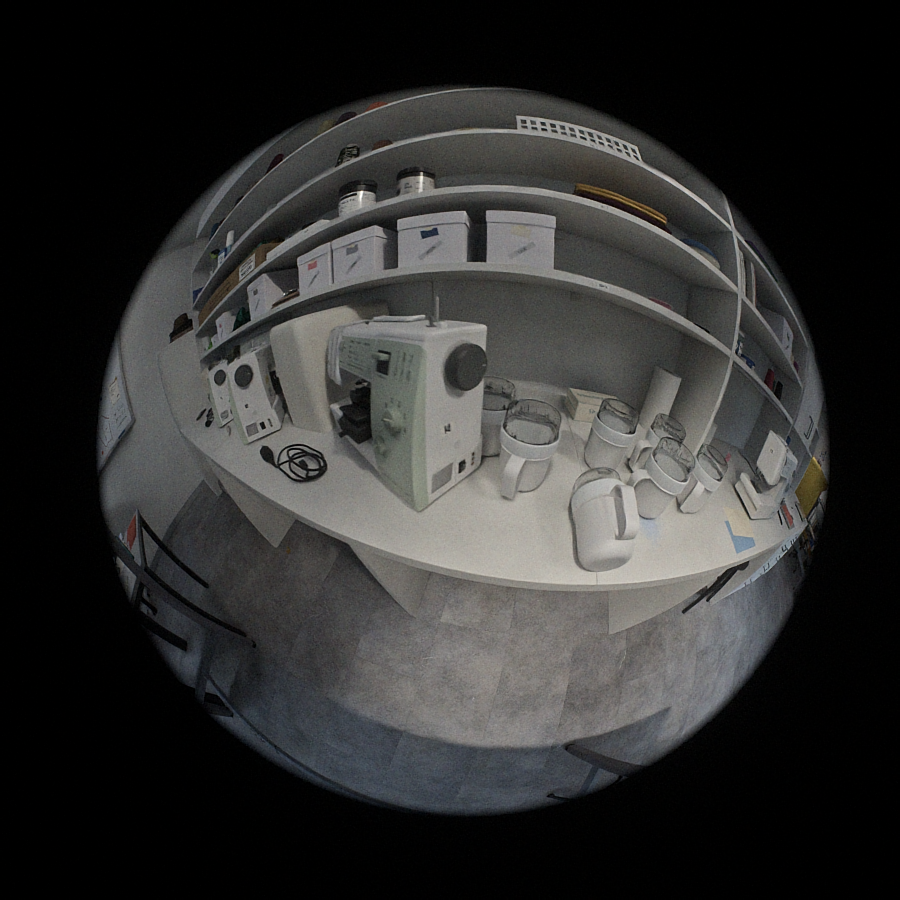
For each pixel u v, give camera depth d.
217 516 0.987
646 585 0.263
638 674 0.409
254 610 0.602
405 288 0.676
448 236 0.357
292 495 0.395
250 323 0.541
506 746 0.265
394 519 0.375
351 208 0.301
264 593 0.708
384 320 0.380
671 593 0.407
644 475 0.325
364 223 0.375
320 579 0.874
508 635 0.734
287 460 0.475
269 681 0.308
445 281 0.640
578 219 0.303
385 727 0.328
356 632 0.697
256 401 0.490
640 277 0.437
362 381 0.517
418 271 0.409
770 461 0.175
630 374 0.671
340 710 0.345
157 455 0.529
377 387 0.325
